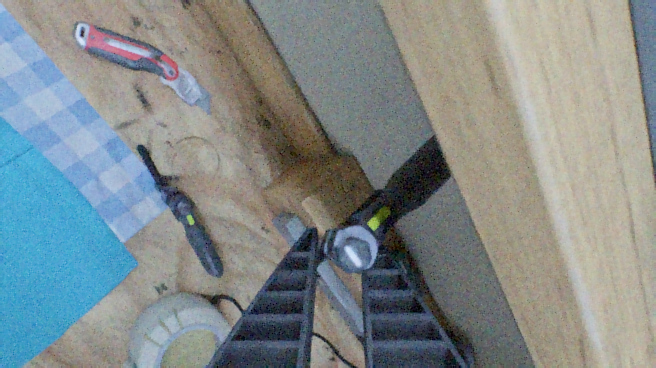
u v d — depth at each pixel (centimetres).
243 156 53.3
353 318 57.3
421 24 5.4
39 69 39.0
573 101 6.0
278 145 56.6
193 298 46.6
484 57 5.1
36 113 39.0
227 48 51.0
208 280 51.3
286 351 14.9
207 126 50.0
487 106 5.6
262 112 54.7
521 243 7.0
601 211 7.0
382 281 18.1
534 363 9.6
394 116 39.5
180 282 49.1
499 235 7.3
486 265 45.8
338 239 16.5
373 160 47.5
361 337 60.9
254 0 42.8
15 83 38.0
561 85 5.7
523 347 52.5
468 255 47.0
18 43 37.9
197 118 49.2
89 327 43.2
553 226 6.2
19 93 38.2
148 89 45.5
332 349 64.7
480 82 5.4
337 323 65.6
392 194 18.0
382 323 15.8
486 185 6.6
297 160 58.1
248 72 51.6
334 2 34.9
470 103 5.7
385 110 39.9
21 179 38.4
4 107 37.6
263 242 56.0
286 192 49.9
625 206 7.8
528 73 5.1
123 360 45.6
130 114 44.5
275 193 51.5
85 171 42.0
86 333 43.1
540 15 5.2
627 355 8.6
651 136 8.4
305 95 48.4
